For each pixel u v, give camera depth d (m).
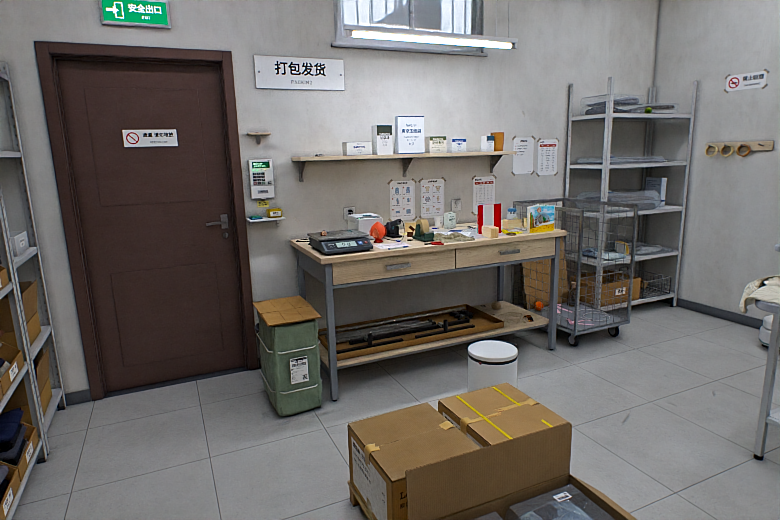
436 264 3.164
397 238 3.398
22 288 2.781
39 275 2.884
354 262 2.928
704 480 2.228
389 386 3.216
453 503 1.756
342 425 2.767
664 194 4.483
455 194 3.966
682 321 4.255
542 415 2.113
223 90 3.145
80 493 2.254
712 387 3.080
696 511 2.039
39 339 2.709
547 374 3.325
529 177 4.239
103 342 3.164
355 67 3.454
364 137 3.570
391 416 2.140
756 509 2.039
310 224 3.518
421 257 3.110
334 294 3.687
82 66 2.865
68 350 3.028
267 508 2.128
